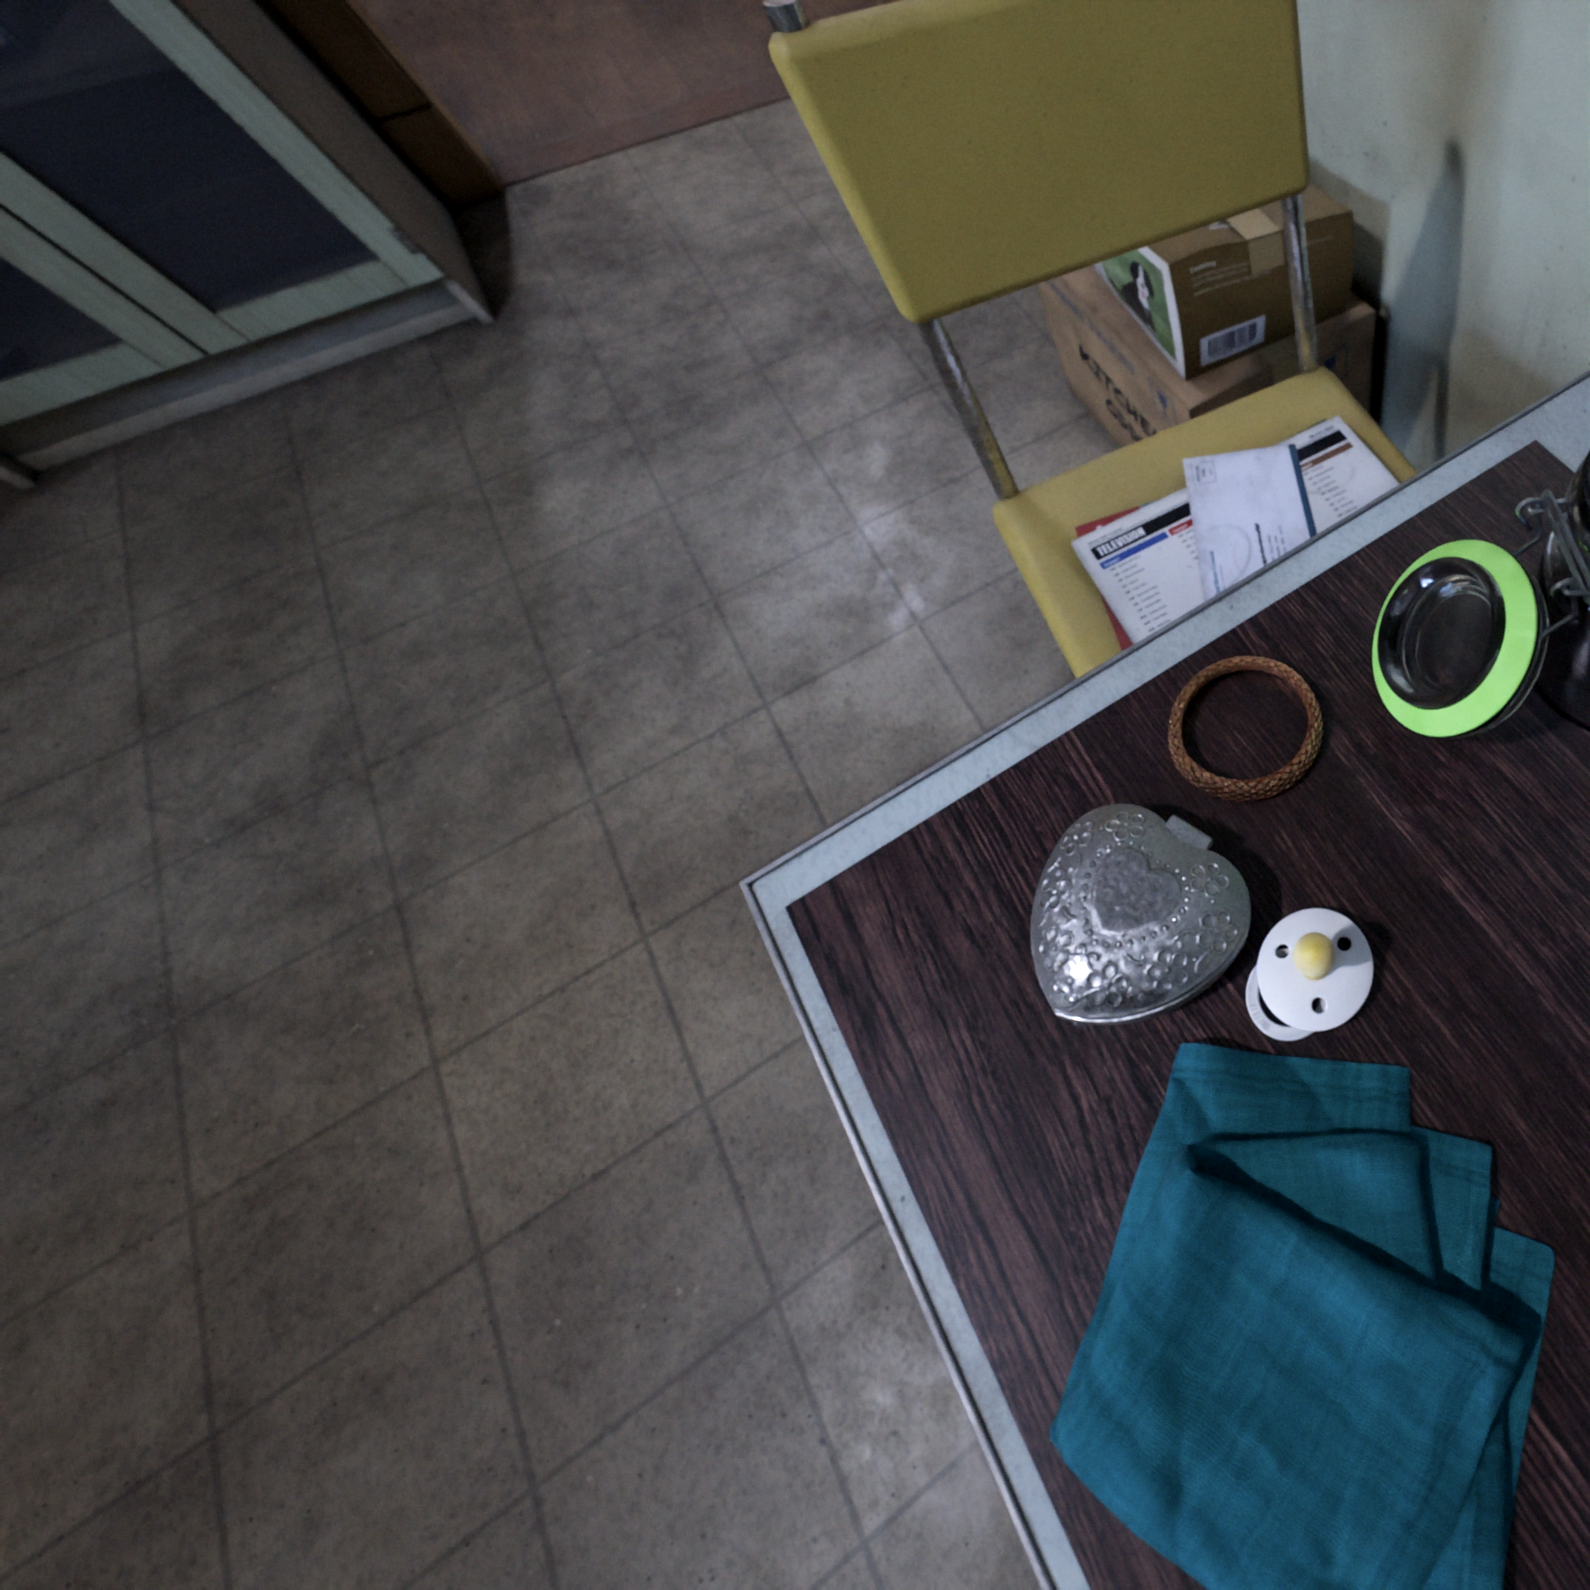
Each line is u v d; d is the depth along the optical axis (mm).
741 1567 773
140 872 1069
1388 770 366
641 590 1296
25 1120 933
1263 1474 238
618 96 1972
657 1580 768
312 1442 808
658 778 1147
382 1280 871
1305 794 359
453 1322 855
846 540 1352
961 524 1374
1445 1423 247
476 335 1565
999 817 351
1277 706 380
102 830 1094
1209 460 806
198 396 1436
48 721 1167
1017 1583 772
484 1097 955
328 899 1058
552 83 1993
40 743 1151
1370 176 1111
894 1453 814
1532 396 1084
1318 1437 243
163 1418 814
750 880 337
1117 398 1321
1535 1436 258
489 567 1311
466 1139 934
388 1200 905
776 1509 793
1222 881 316
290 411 1461
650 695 1208
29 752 1144
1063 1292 273
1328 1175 278
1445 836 352
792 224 1750
